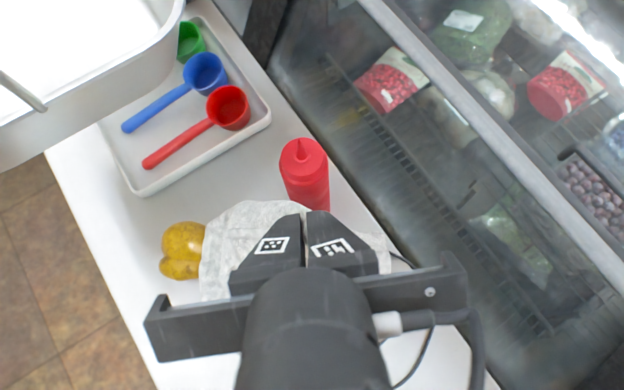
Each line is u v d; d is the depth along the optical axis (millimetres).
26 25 393
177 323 177
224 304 179
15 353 1334
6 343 1345
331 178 580
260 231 321
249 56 653
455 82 626
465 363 495
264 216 324
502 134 595
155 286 532
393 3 699
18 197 1521
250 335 147
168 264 494
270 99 625
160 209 568
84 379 1304
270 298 158
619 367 547
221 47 641
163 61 334
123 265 542
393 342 505
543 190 564
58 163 594
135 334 512
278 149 596
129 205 571
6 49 384
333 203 567
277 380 115
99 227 560
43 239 1464
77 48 383
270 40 903
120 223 562
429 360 497
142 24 391
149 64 319
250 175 583
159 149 571
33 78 372
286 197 571
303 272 167
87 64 376
